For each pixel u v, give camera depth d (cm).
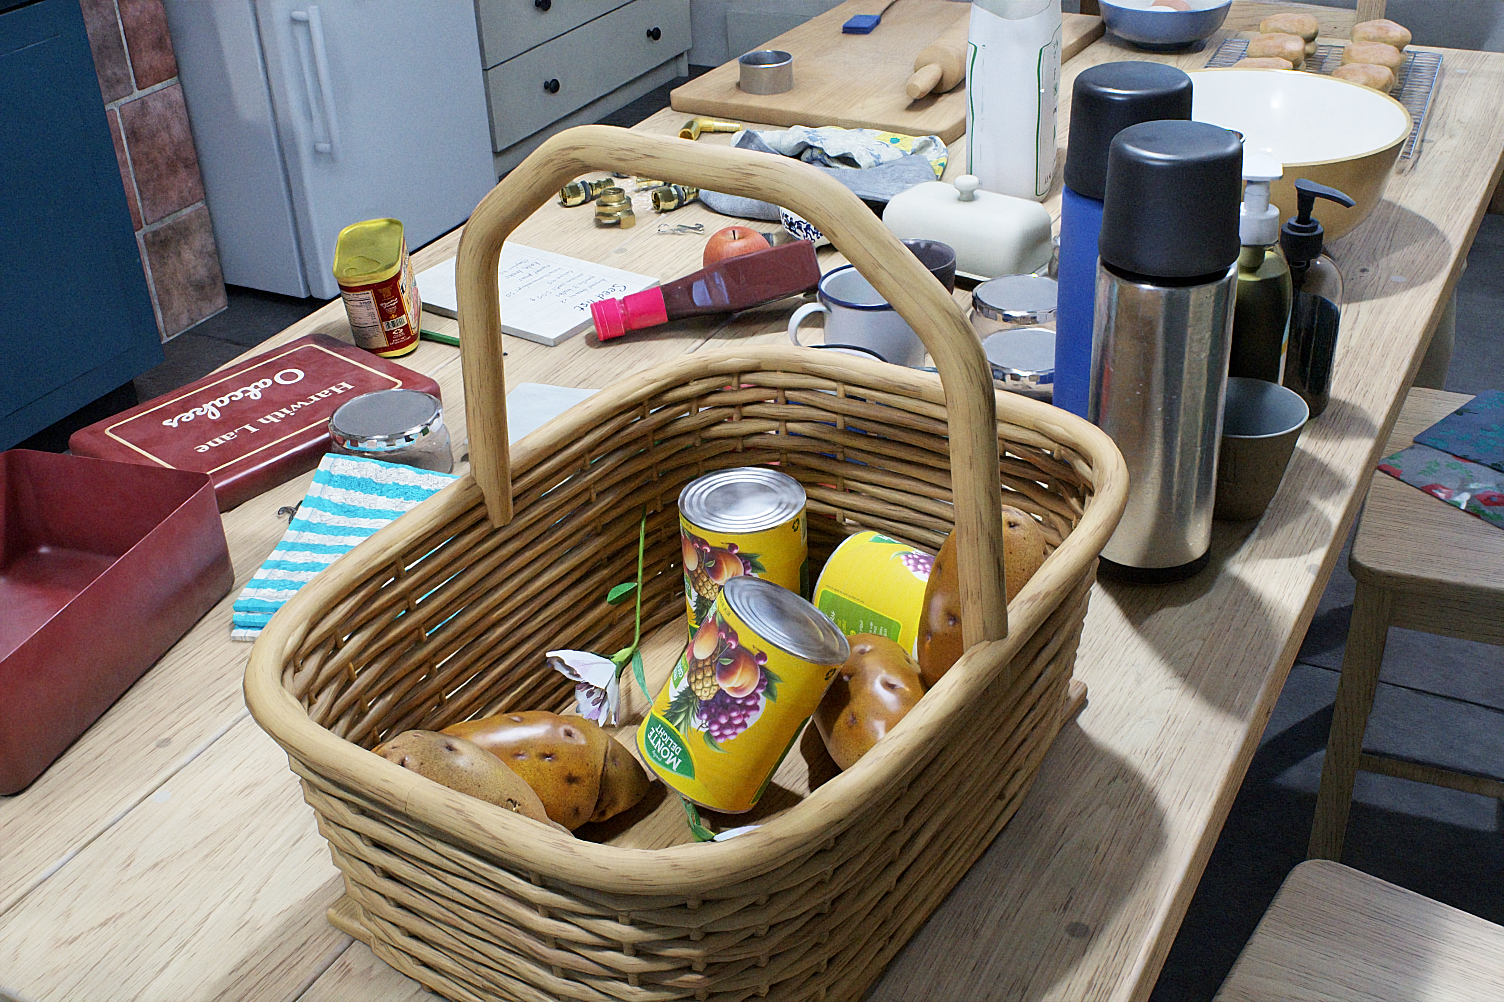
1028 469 99.1
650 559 106.7
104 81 314.8
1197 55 213.6
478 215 84.7
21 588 118.3
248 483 127.3
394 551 88.9
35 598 117.1
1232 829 204.5
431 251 169.2
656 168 76.7
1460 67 204.5
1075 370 119.5
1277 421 118.9
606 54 440.3
